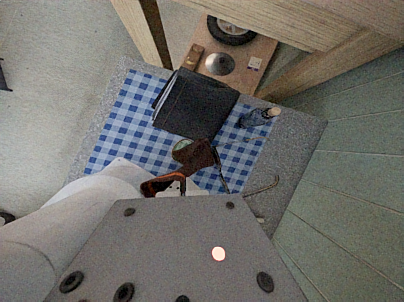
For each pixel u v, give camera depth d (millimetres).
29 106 883
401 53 220
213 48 734
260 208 288
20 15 845
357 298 156
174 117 247
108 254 54
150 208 79
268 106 275
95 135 246
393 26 156
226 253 57
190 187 122
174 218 73
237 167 276
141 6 245
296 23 219
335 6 152
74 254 102
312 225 235
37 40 863
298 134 285
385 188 173
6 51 851
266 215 290
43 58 873
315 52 290
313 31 224
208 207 82
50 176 923
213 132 249
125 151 253
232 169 276
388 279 145
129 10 259
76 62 893
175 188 119
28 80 873
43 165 915
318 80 314
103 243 58
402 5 137
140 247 57
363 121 229
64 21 870
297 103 421
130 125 251
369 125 218
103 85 918
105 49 904
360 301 153
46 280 82
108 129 247
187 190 117
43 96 887
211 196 93
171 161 262
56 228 102
